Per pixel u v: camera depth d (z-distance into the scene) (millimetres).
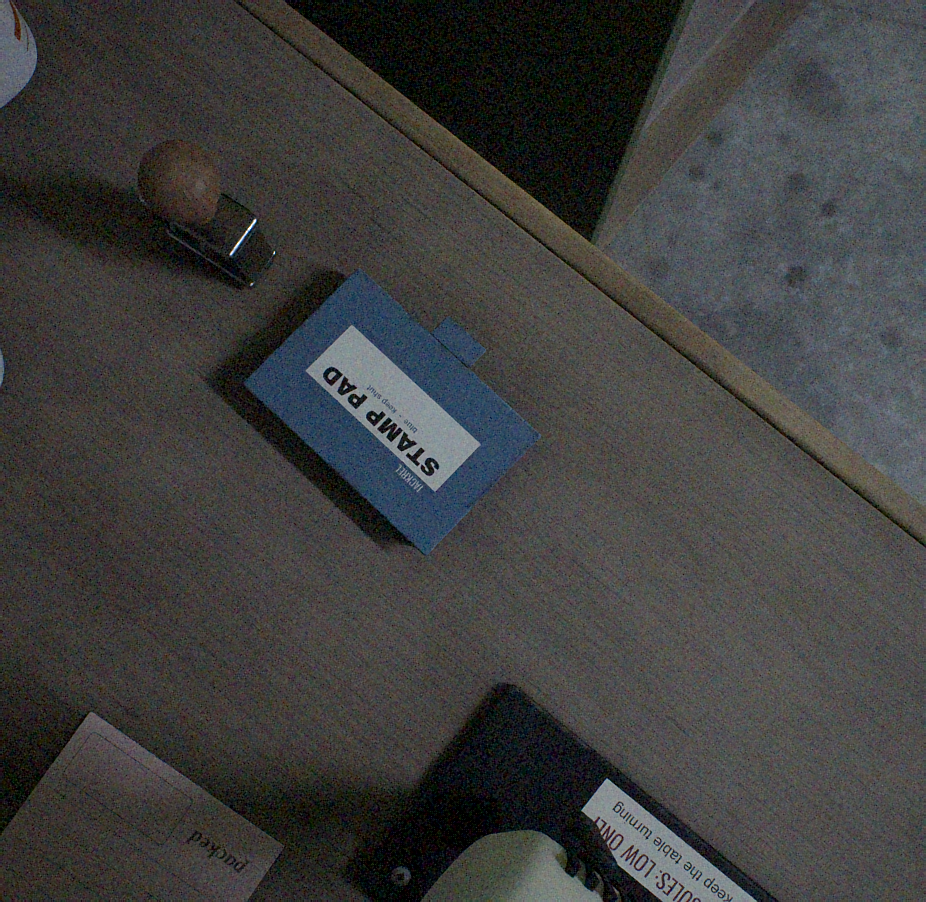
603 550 507
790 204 1470
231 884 483
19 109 524
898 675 504
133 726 491
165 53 530
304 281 518
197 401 510
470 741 489
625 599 504
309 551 503
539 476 510
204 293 516
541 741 490
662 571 506
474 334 517
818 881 492
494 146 1129
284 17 534
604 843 308
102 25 530
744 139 1479
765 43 1384
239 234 462
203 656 496
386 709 495
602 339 519
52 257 516
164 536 502
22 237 517
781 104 1486
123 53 529
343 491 507
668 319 521
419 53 1058
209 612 498
